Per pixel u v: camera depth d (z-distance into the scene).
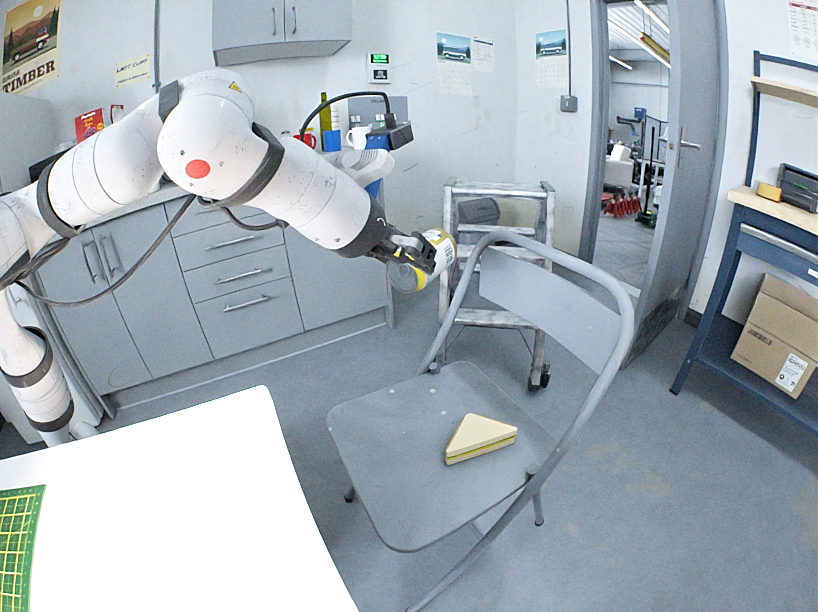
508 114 2.321
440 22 1.735
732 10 0.751
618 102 11.252
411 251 0.349
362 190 0.321
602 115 1.796
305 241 1.307
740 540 0.504
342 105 1.687
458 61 1.924
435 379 0.749
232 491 0.215
